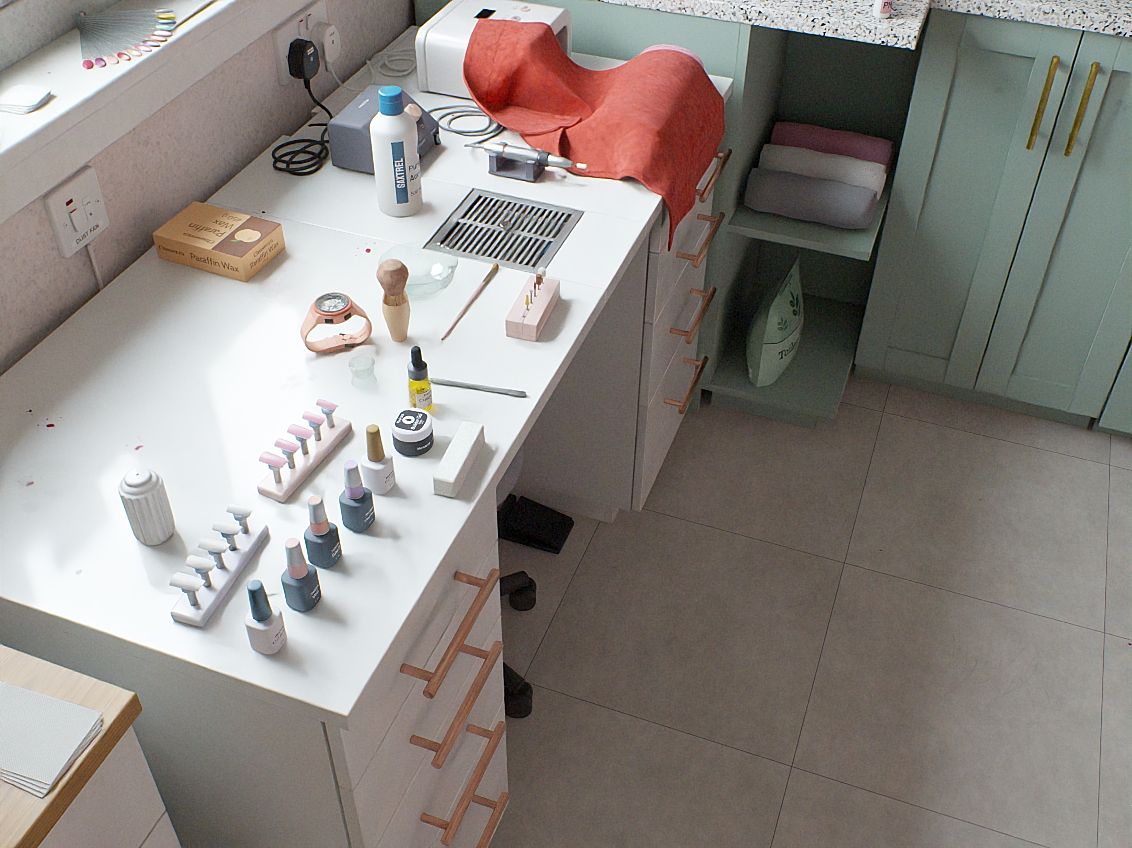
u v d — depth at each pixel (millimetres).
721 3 1906
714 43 1956
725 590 2111
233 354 1390
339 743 1056
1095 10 1896
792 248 2601
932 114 2098
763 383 2405
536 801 1790
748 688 1950
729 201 2132
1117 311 2205
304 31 1801
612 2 1972
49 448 1264
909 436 2428
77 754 933
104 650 1105
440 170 1724
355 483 1141
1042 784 1818
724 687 1952
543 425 2128
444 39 1847
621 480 2144
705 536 2210
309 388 1344
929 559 2171
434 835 1401
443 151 1768
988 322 2317
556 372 1373
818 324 2572
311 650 1064
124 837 1037
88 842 985
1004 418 2473
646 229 1630
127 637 1073
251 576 1130
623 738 1876
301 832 1202
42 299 1421
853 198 2096
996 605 2089
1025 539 2210
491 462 1253
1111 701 1935
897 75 2278
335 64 1941
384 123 1541
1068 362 2317
